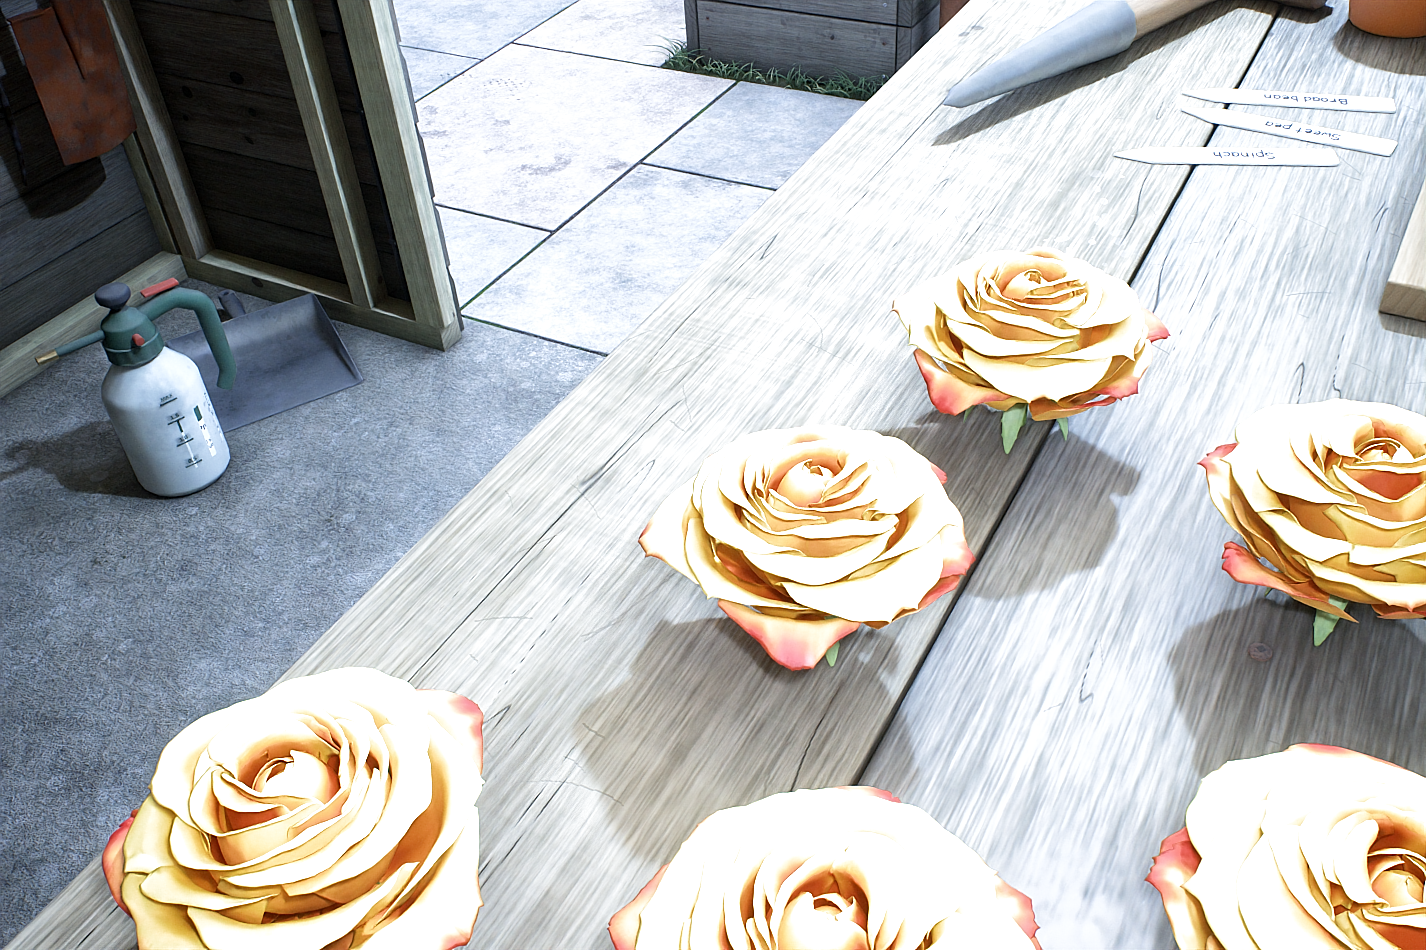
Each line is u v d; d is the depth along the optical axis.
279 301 2.210
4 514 1.817
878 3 2.622
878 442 0.374
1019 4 0.784
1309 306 0.516
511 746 0.369
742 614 0.346
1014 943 0.261
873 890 0.253
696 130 2.657
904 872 0.260
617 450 0.471
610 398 0.496
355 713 0.306
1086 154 0.628
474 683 0.388
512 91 2.869
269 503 1.801
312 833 0.279
